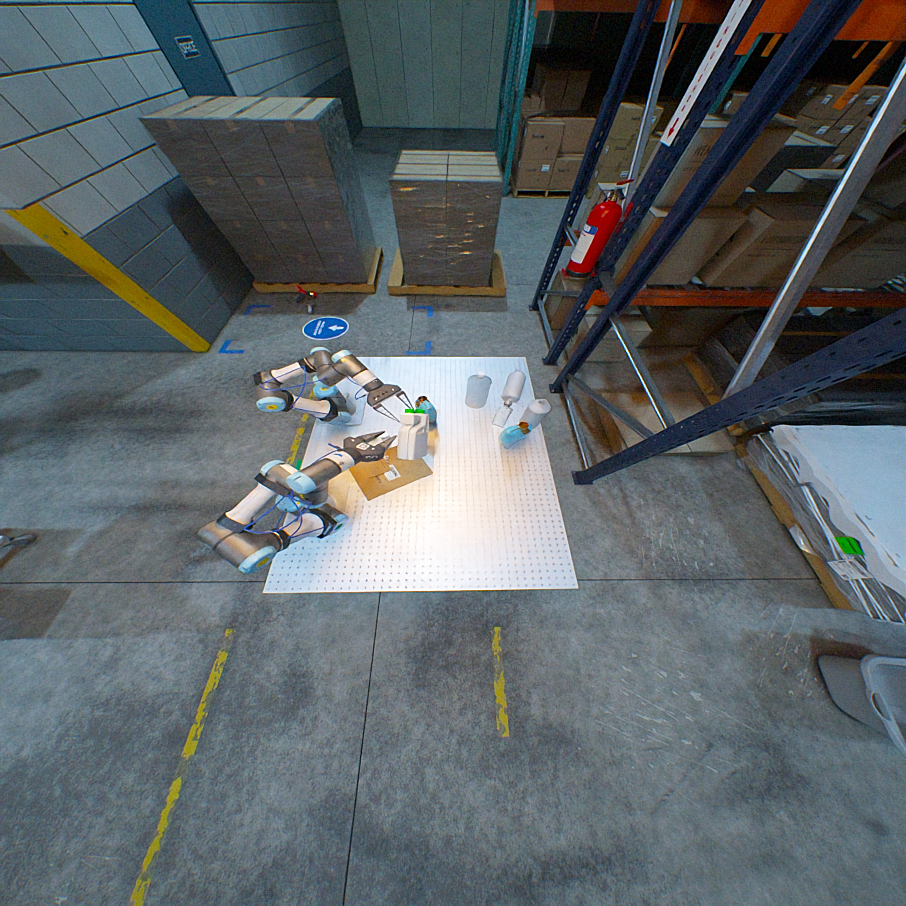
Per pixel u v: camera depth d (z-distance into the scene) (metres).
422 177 2.129
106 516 1.720
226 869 1.029
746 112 0.817
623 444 1.917
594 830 1.088
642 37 1.345
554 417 2.174
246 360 2.474
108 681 1.307
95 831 1.072
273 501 1.784
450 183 2.109
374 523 1.036
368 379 0.851
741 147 0.906
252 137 1.887
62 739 1.204
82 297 1.955
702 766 1.184
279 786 1.139
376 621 1.450
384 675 1.331
